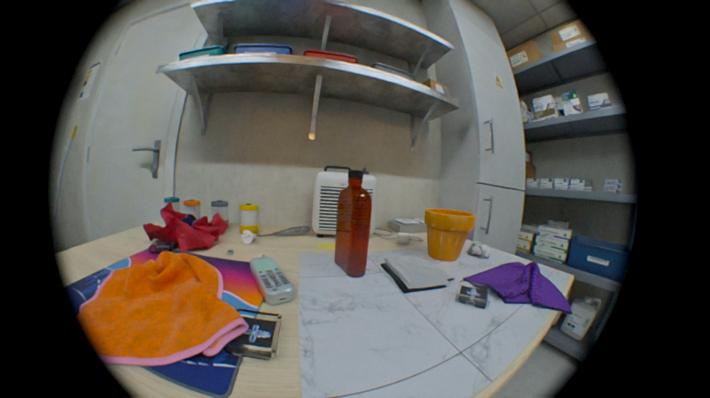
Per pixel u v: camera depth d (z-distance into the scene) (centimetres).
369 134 72.2
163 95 47.7
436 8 64.5
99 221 38.0
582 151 47.2
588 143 41.6
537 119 66.3
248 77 48.1
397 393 8.4
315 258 39.0
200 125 55.0
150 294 13.1
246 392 7.2
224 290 21.0
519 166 68.9
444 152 79.6
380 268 35.4
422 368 10.8
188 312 12.5
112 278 9.8
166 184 51.3
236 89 55.0
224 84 49.8
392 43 62.3
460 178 69.1
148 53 40.0
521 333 10.7
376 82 52.4
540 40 53.4
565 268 42.0
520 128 69.1
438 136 81.3
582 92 36.7
